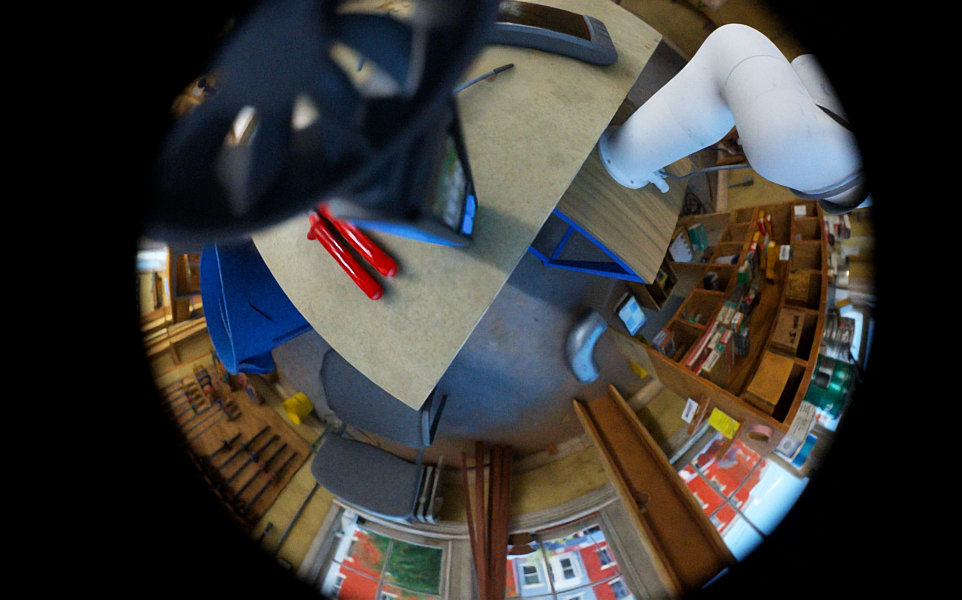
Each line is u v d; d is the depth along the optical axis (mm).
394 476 430
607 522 404
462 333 183
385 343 177
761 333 376
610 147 266
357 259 170
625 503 384
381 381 178
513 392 1094
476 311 183
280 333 491
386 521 428
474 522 607
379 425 566
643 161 224
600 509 512
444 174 66
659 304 1003
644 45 183
